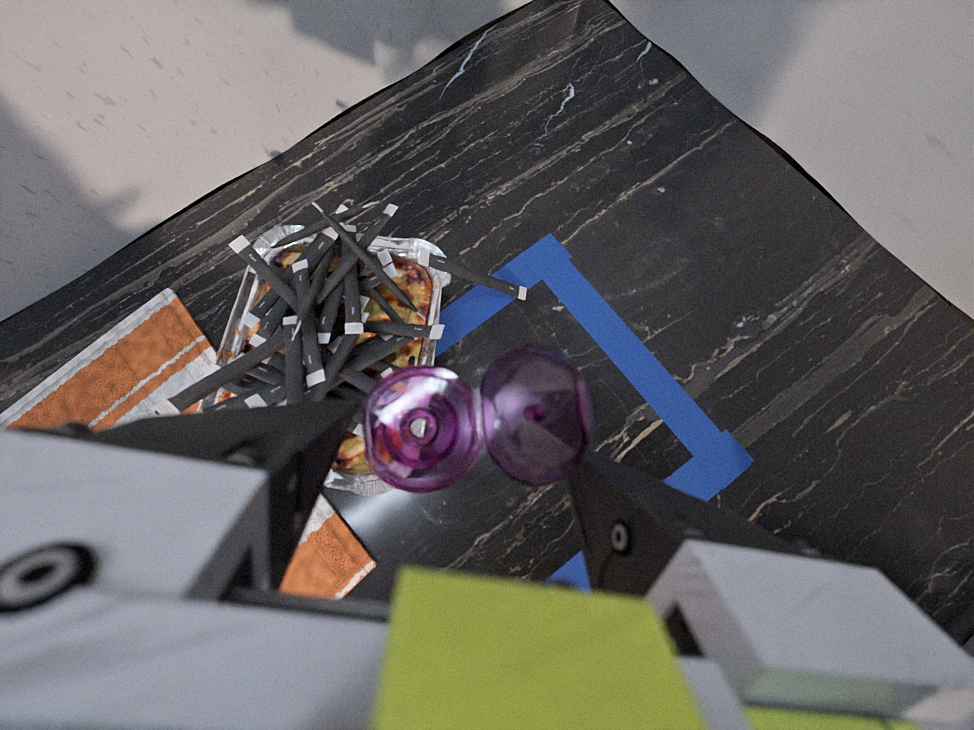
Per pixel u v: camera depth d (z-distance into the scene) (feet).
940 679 0.178
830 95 1.056
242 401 0.794
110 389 1.078
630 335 1.098
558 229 1.182
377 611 0.191
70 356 1.118
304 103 1.197
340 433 0.365
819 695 0.176
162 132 1.031
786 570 0.218
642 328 1.103
